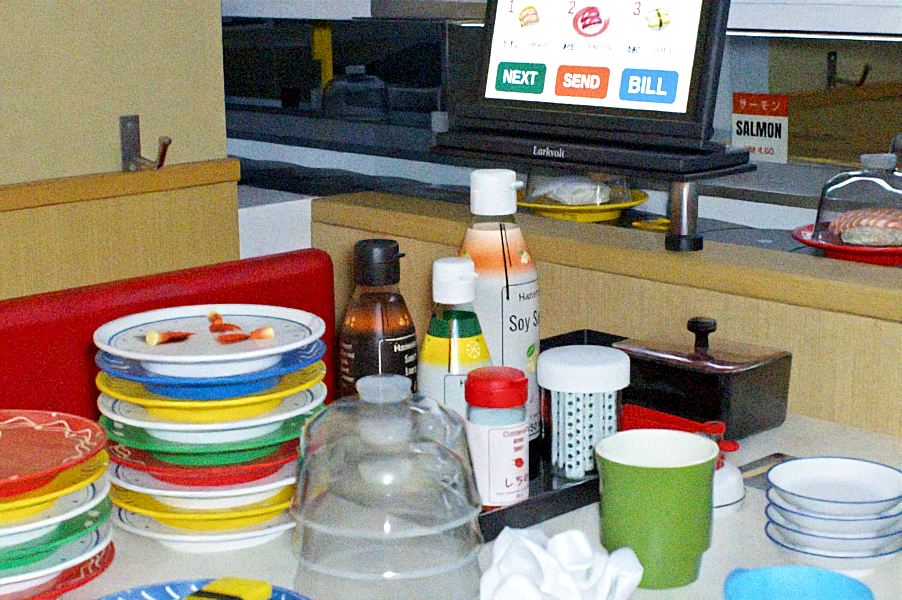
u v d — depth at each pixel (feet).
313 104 9.158
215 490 3.328
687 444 3.315
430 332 3.719
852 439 4.152
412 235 5.419
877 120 8.116
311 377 3.533
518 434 3.571
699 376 4.094
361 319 3.843
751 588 2.673
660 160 4.012
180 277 5.224
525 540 3.018
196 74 5.394
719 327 4.534
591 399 3.808
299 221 5.780
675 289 4.629
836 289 4.232
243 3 6.224
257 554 3.425
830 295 4.248
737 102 6.526
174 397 3.388
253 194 5.919
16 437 3.292
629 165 4.089
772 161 6.463
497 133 4.545
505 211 3.876
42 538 3.126
